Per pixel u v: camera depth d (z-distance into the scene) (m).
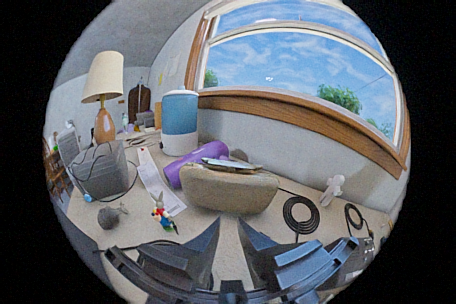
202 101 0.489
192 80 0.546
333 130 0.174
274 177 0.150
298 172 0.295
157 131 0.692
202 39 0.407
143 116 0.875
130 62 0.840
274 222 0.153
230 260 0.079
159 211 0.104
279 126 0.310
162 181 0.230
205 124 0.534
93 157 0.084
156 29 0.360
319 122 0.204
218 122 0.474
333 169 0.195
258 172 0.163
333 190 0.135
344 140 0.148
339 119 0.138
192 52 0.442
